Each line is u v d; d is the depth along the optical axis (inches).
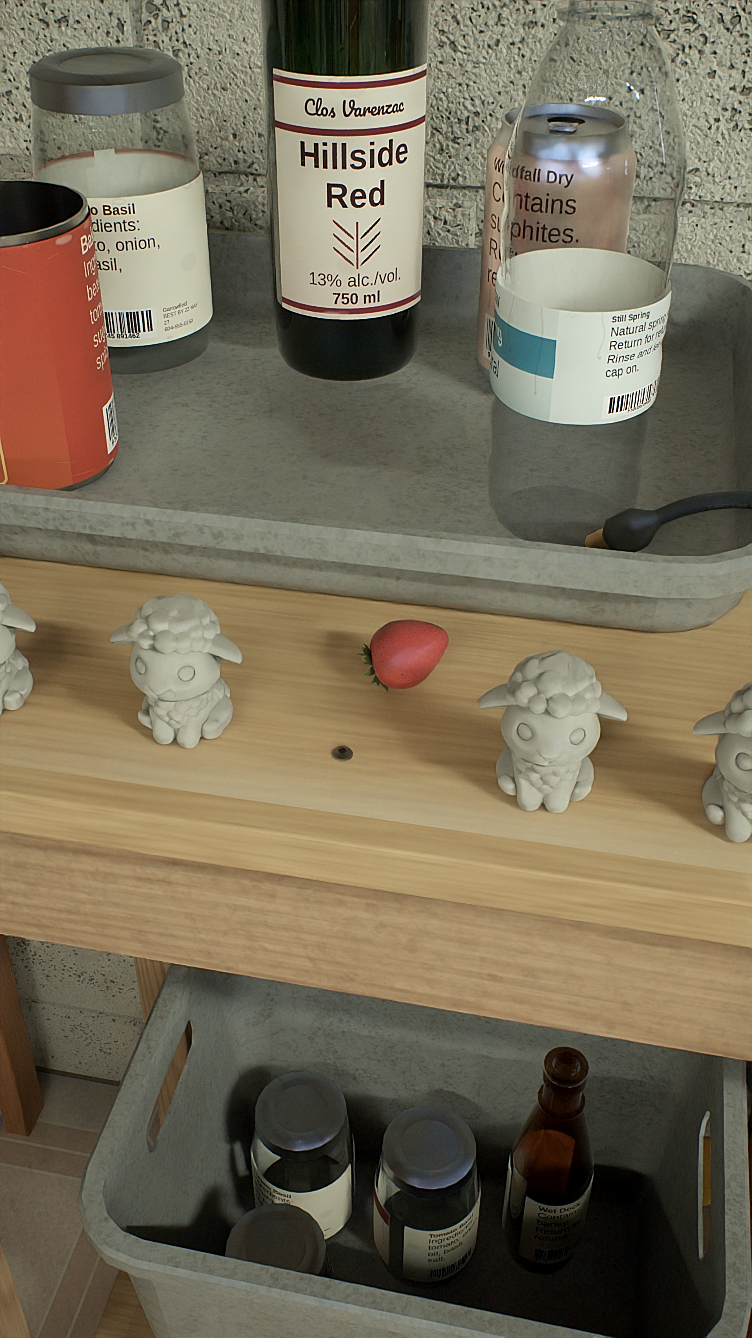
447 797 15.83
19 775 16.16
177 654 15.53
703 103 26.32
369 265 23.49
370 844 15.19
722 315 25.84
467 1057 39.69
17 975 49.01
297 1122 38.12
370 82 21.64
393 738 16.73
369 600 19.27
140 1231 33.51
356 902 17.47
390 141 22.35
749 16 25.24
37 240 19.02
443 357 26.04
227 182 29.55
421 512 21.11
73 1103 51.26
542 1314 38.95
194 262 24.69
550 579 17.53
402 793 15.89
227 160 29.03
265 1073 41.96
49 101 22.64
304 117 22.06
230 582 19.49
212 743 16.65
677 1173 36.43
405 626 17.06
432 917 17.33
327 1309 28.73
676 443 23.05
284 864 15.58
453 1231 37.67
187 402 24.39
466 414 23.98
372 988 18.46
